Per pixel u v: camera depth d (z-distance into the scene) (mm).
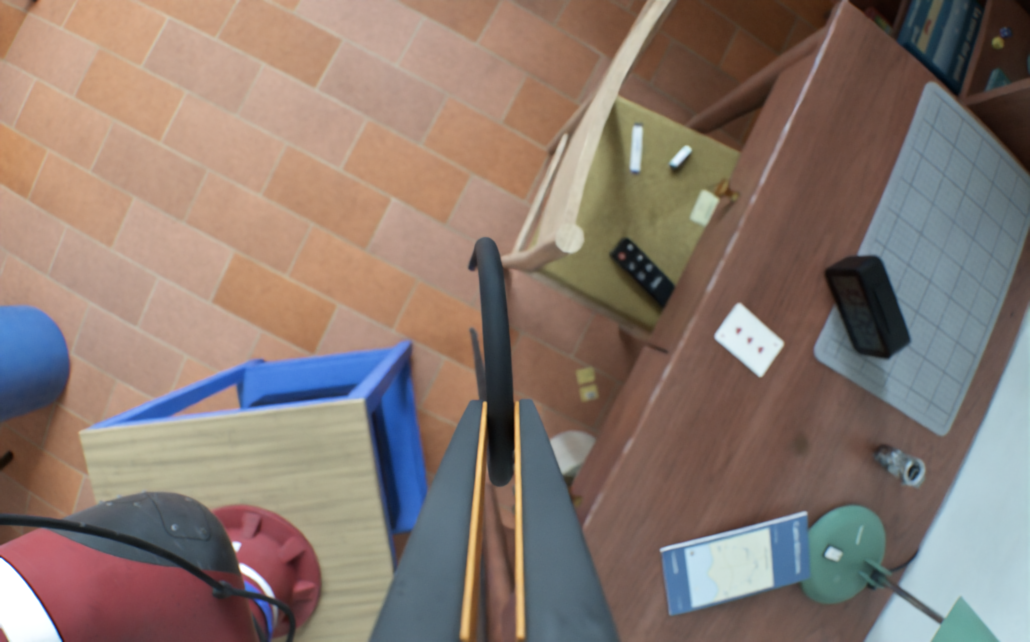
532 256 727
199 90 1196
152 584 304
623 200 926
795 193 651
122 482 639
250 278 1260
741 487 678
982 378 729
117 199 1189
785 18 1400
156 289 1226
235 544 624
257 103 1222
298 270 1276
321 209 1271
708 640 696
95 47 1138
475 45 1287
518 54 1304
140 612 290
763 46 1398
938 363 708
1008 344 733
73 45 1126
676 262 951
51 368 1122
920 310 694
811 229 659
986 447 727
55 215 1165
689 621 688
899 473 653
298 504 678
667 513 666
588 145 529
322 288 1289
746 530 669
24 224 1151
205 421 650
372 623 708
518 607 87
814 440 689
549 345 1389
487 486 1366
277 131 1236
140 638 289
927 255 688
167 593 311
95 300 1203
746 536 670
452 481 117
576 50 1324
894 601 750
